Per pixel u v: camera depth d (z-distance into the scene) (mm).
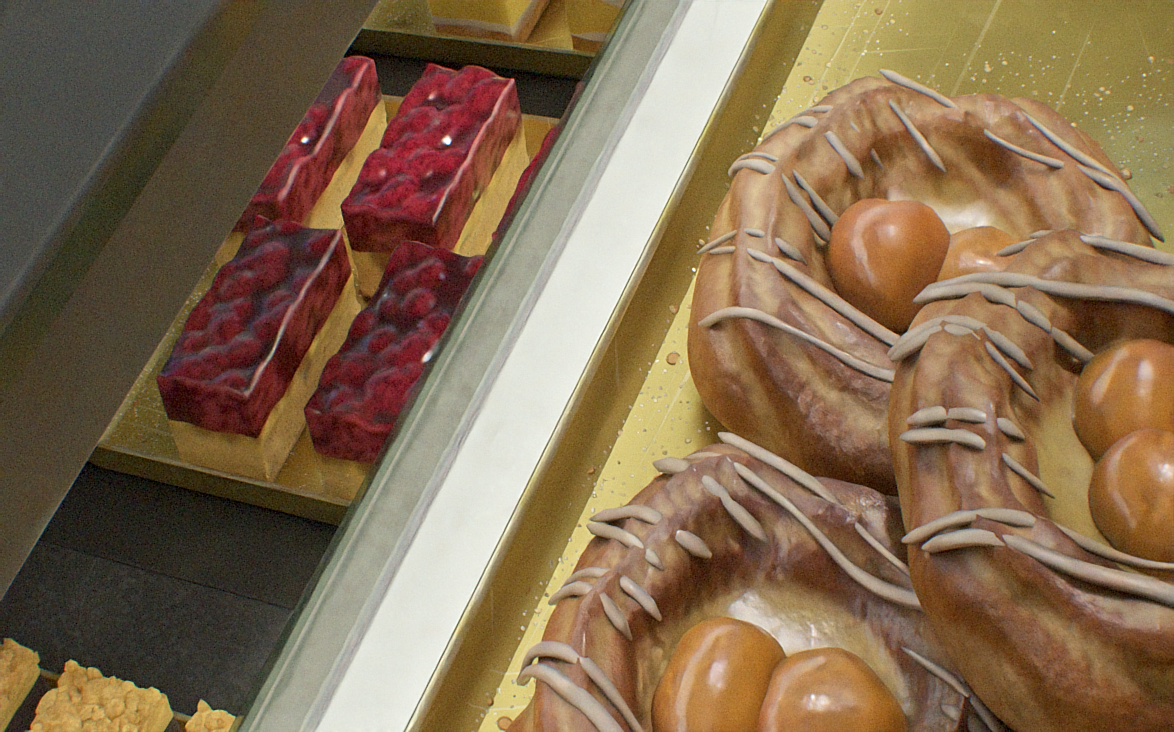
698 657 471
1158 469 449
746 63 612
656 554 487
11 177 369
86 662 1026
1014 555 436
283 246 1103
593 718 461
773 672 473
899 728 465
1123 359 467
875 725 463
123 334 389
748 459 500
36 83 383
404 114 1152
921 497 462
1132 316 480
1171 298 478
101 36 390
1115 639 426
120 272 384
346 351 1048
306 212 1151
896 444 478
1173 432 461
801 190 555
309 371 1091
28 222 363
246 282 1091
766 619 492
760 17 623
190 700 999
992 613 440
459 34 1261
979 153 564
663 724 470
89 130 375
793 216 546
